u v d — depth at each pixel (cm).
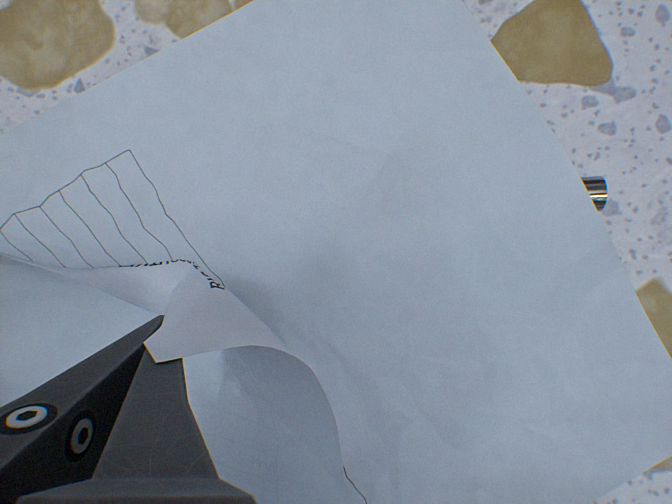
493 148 16.9
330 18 17.9
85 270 14.1
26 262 12.7
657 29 19.9
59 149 17.5
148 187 17.7
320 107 17.6
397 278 17.9
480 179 16.9
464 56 17.3
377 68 17.6
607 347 18.6
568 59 20.1
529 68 20.2
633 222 19.5
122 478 7.0
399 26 17.7
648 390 18.8
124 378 10.3
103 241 18.2
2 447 7.6
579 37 20.1
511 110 16.9
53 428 8.2
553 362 18.8
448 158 17.0
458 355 18.8
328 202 17.3
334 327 18.8
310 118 17.5
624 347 18.6
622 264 19.4
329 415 13.5
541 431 19.1
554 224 17.1
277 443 15.3
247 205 17.5
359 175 17.2
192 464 7.3
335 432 13.7
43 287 15.1
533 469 19.1
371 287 18.1
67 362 16.5
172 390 9.1
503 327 18.5
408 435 19.5
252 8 18.0
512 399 19.1
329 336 19.0
